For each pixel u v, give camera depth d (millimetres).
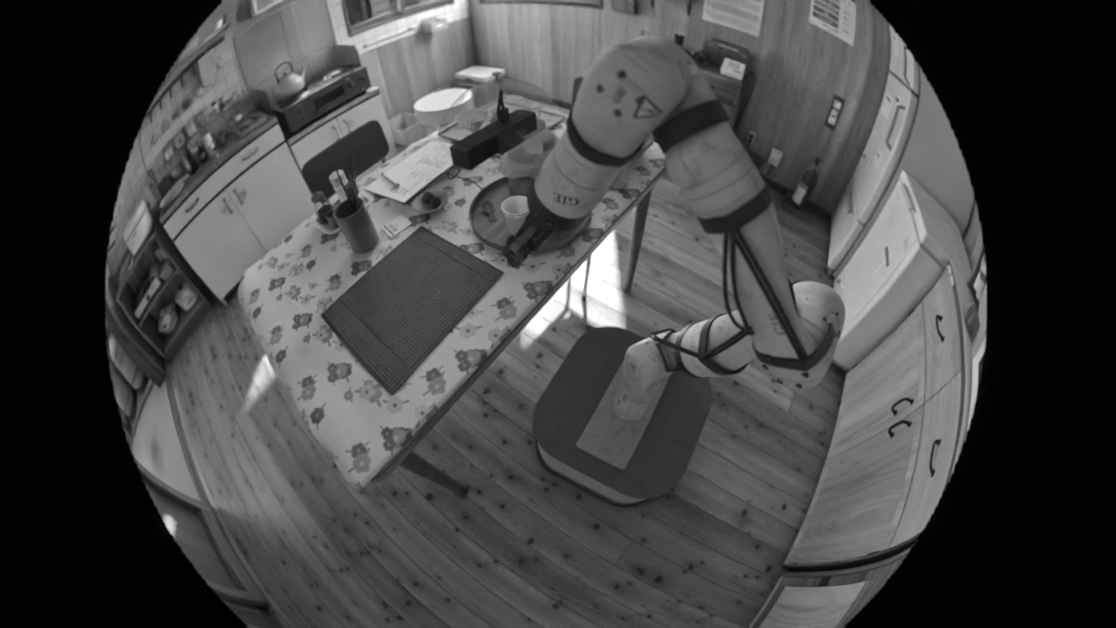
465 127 1113
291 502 1016
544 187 362
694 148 240
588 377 1033
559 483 1116
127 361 966
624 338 1106
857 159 1486
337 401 576
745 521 970
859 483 688
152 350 1262
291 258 815
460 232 829
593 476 861
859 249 1291
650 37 226
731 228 254
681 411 954
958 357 409
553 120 1133
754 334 324
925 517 238
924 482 352
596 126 264
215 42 899
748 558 882
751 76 1582
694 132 242
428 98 2121
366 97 1798
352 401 580
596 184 332
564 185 342
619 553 958
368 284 741
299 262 803
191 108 1069
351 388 596
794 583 660
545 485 1113
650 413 948
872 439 752
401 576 899
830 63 1212
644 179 938
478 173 977
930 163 744
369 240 787
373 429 550
